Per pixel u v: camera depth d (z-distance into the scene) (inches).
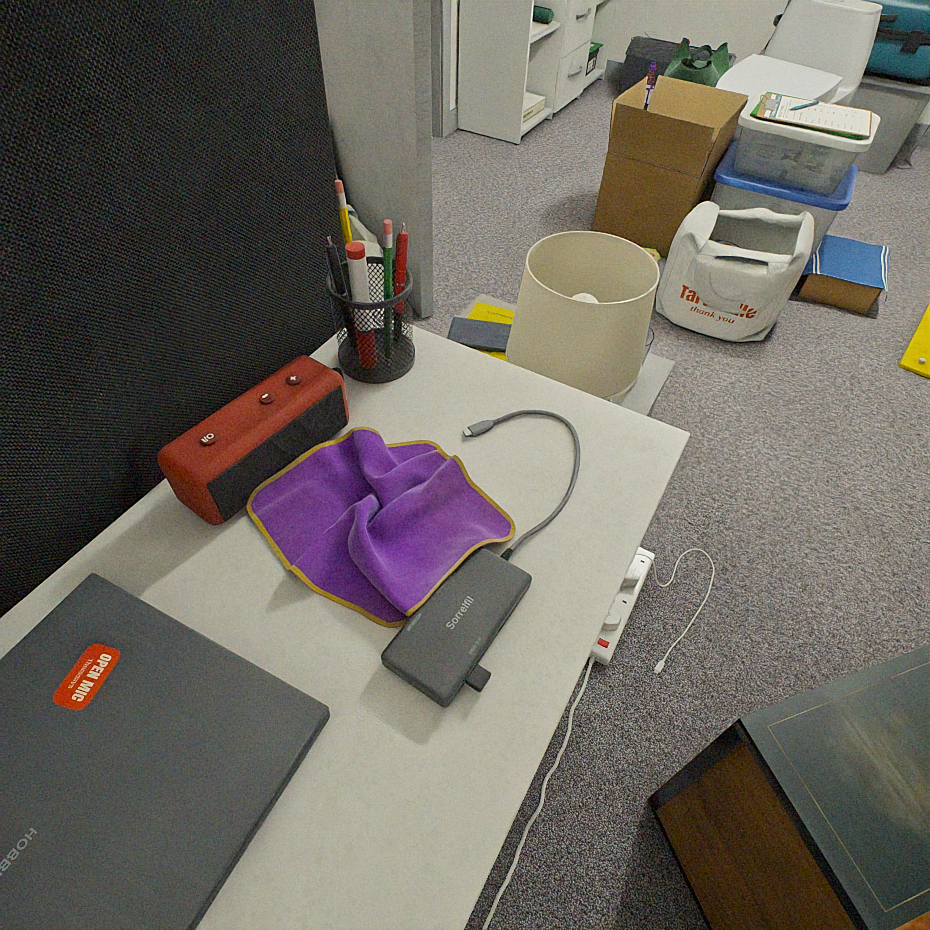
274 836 14.29
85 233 16.37
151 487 22.17
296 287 24.74
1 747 14.69
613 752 44.21
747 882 31.72
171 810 13.92
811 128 71.69
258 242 21.95
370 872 13.88
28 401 16.85
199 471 18.13
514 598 17.75
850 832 25.93
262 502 20.40
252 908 13.39
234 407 19.88
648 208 85.32
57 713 15.24
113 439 19.85
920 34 92.70
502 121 111.86
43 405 17.28
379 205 76.90
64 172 15.30
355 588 18.50
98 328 17.81
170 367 20.72
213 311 21.40
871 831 25.98
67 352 17.27
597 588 18.82
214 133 18.59
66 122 14.88
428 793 14.97
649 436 23.14
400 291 23.52
